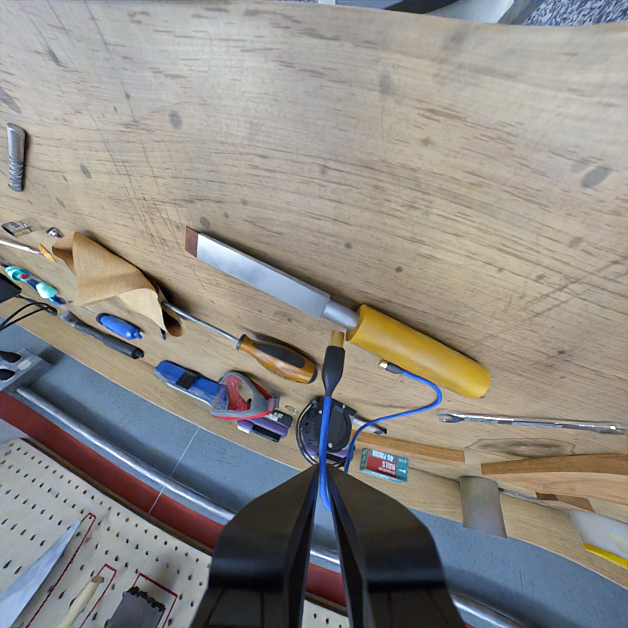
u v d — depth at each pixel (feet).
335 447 0.835
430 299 0.413
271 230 0.415
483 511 1.155
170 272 0.638
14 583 0.902
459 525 1.401
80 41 0.258
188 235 0.441
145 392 1.723
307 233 0.395
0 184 0.588
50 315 2.067
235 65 0.236
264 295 0.572
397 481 1.357
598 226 0.232
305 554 0.218
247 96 0.260
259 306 0.617
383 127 0.246
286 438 1.660
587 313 0.316
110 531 1.091
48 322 2.003
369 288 0.443
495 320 0.395
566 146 0.195
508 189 0.245
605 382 0.404
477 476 1.296
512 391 0.535
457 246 0.323
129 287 0.605
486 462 1.029
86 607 0.954
